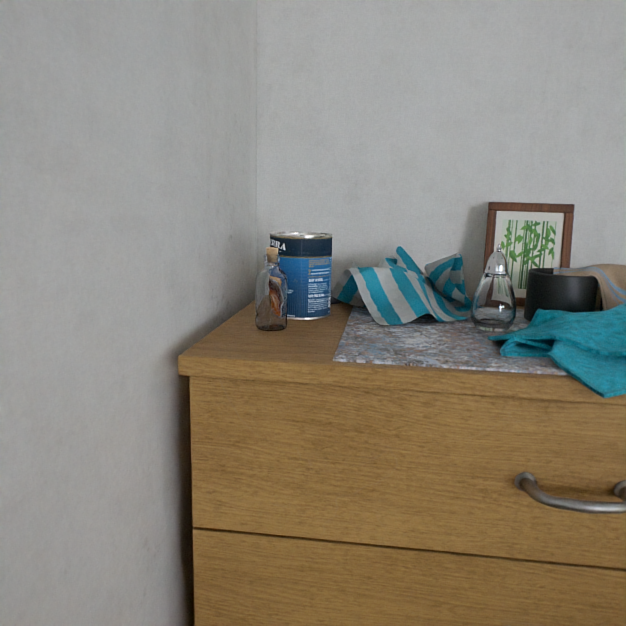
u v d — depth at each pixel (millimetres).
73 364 449
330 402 587
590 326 632
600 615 599
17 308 377
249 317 779
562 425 562
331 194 995
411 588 619
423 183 972
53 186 410
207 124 732
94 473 491
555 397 549
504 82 925
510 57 916
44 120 395
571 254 967
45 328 409
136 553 585
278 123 981
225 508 627
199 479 624
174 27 610
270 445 605
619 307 674
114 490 529
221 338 663
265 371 580
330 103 964
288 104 973
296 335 687
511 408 565
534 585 601
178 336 670
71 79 425
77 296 449
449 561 607
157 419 621
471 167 958
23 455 392
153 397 607
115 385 520
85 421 471
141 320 568
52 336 418
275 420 598
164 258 617
